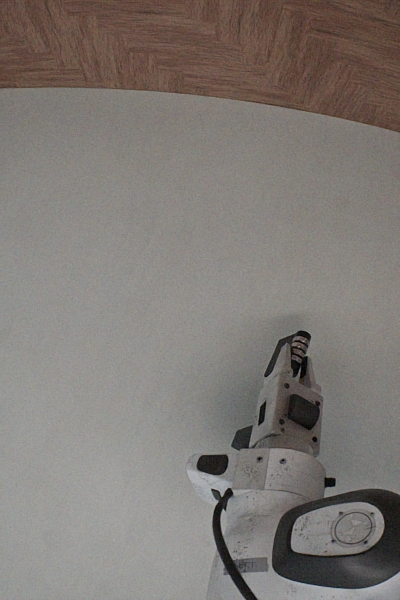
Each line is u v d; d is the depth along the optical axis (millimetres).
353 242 666
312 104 693
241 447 506
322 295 648
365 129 712
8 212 662
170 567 559
